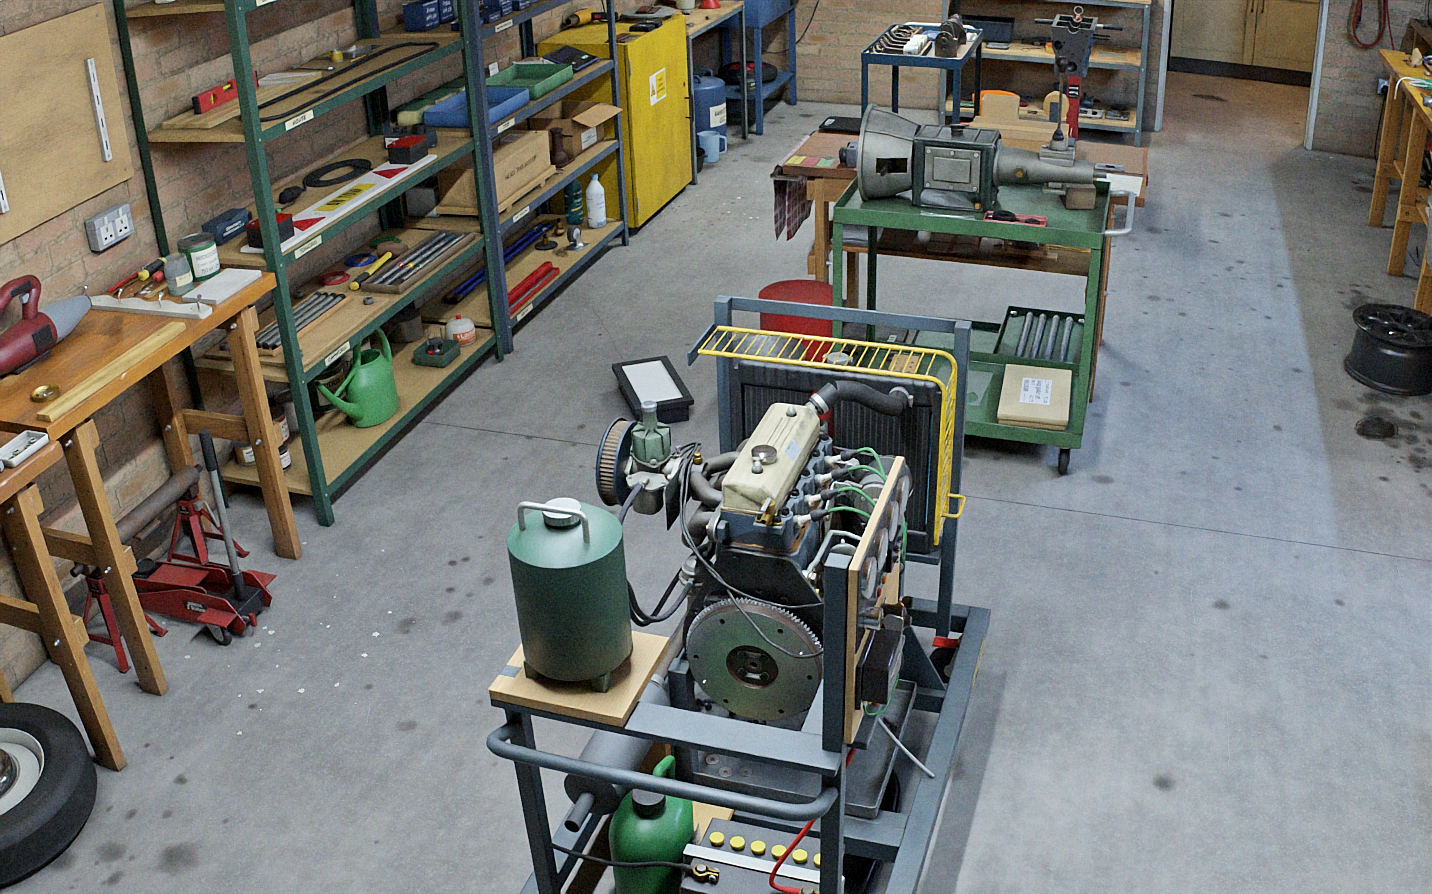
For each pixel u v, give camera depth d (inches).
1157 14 276.40
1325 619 129.21
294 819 109.20
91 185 125.32
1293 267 215.34
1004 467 158.43
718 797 70.61
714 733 73.41
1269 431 164.56
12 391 109.96
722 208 244.57
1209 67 342.56
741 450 100.34
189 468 138.75
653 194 236.20
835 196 168.87
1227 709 118.06
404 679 126.20
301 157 161.73
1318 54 268.35
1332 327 193.23
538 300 198.01
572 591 71.33
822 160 169.68
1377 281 210.07
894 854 95.62
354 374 159.14
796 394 108.17
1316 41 269.06
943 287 208.23
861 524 102.14
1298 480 153.63
